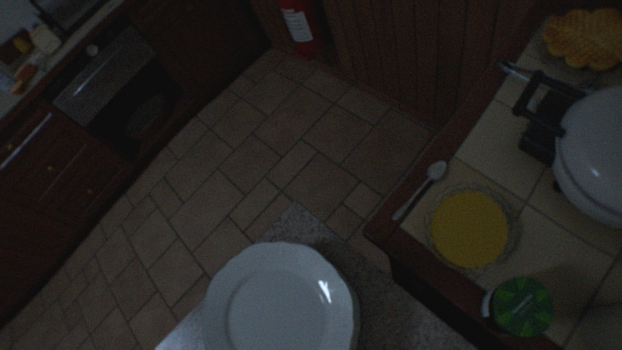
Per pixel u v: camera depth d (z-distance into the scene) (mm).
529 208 442
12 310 1745
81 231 1861
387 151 1530
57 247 1703
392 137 1557
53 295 1736
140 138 1903
